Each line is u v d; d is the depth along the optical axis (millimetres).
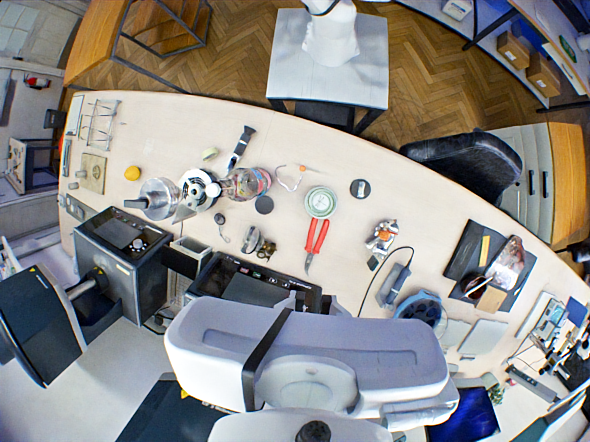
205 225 705
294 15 515
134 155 667
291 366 98
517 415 526
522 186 941
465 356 746
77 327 348
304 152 617
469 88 1213
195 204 623
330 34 400
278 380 102
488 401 539
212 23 1273
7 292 170
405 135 1405
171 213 454
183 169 663
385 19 485
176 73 1420
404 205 625
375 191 624
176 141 641
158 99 606
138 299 559
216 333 129
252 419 58
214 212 690
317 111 1145
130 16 1216
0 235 654
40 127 1326
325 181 632
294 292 205
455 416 496
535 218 859
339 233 667
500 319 691
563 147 560
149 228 680
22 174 909
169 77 1432
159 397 252
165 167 668
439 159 616
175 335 108
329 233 670
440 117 1328
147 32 1295
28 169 985
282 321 142
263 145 623
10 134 836
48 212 1282
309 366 97
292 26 529
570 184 601
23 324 174
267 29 1276
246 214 681
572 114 918
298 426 53
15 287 201
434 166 671
